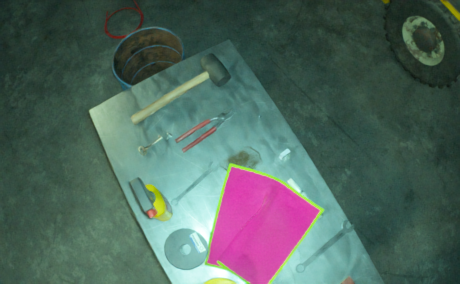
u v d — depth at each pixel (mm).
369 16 2178
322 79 1990
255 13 2141
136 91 1036
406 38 1878
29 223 1671
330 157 1836
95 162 1802
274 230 909
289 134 999
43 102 1917
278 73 1994
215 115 1014
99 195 1743
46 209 1704
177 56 1719
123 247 1659
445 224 1709
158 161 966
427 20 1652
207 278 865
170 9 2146
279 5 2171
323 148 1851
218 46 1092
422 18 1680
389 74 2022
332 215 925
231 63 1072
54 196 1730
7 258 1588
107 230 1684
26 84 1961
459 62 1533
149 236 898
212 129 984
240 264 876
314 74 1999
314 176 960
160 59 1810
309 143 1859
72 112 1896
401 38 1898
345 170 1813
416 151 1856
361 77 2005
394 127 1902
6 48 2068
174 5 2158
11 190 1728
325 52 2055
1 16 2188
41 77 1977
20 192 1727
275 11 2152
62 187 1749
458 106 1970
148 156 970
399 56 2002
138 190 683
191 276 866
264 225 913
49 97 1929
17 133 1847
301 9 2166
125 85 1445
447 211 1735
